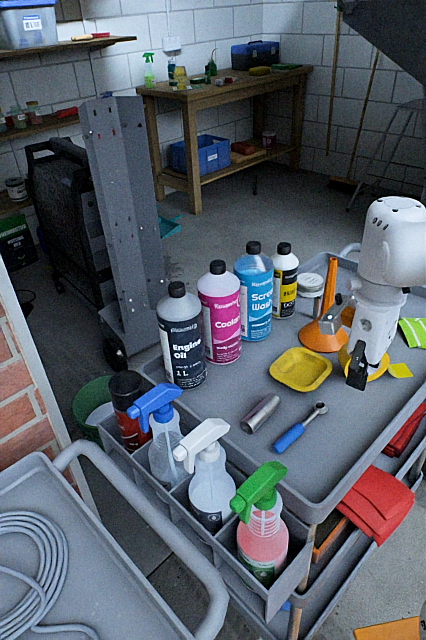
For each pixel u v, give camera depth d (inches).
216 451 26.24
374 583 51.93
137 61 128.79
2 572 24.69
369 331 25.45
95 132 67.64
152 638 21.79
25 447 32.58
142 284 86.71
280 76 139.32
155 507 25.04
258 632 44.74
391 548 55.04
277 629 42.99
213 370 37.01
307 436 31.09
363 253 24.17
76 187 74.49
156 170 145.21
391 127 140.02
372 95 139.79
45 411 32.42
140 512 24.97
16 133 100.49
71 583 24.04
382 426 31.45
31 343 35.91
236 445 29.12
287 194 151.02
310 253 116.85
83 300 94.53
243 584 28.70
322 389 34.63
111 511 60.92
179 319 30.87
